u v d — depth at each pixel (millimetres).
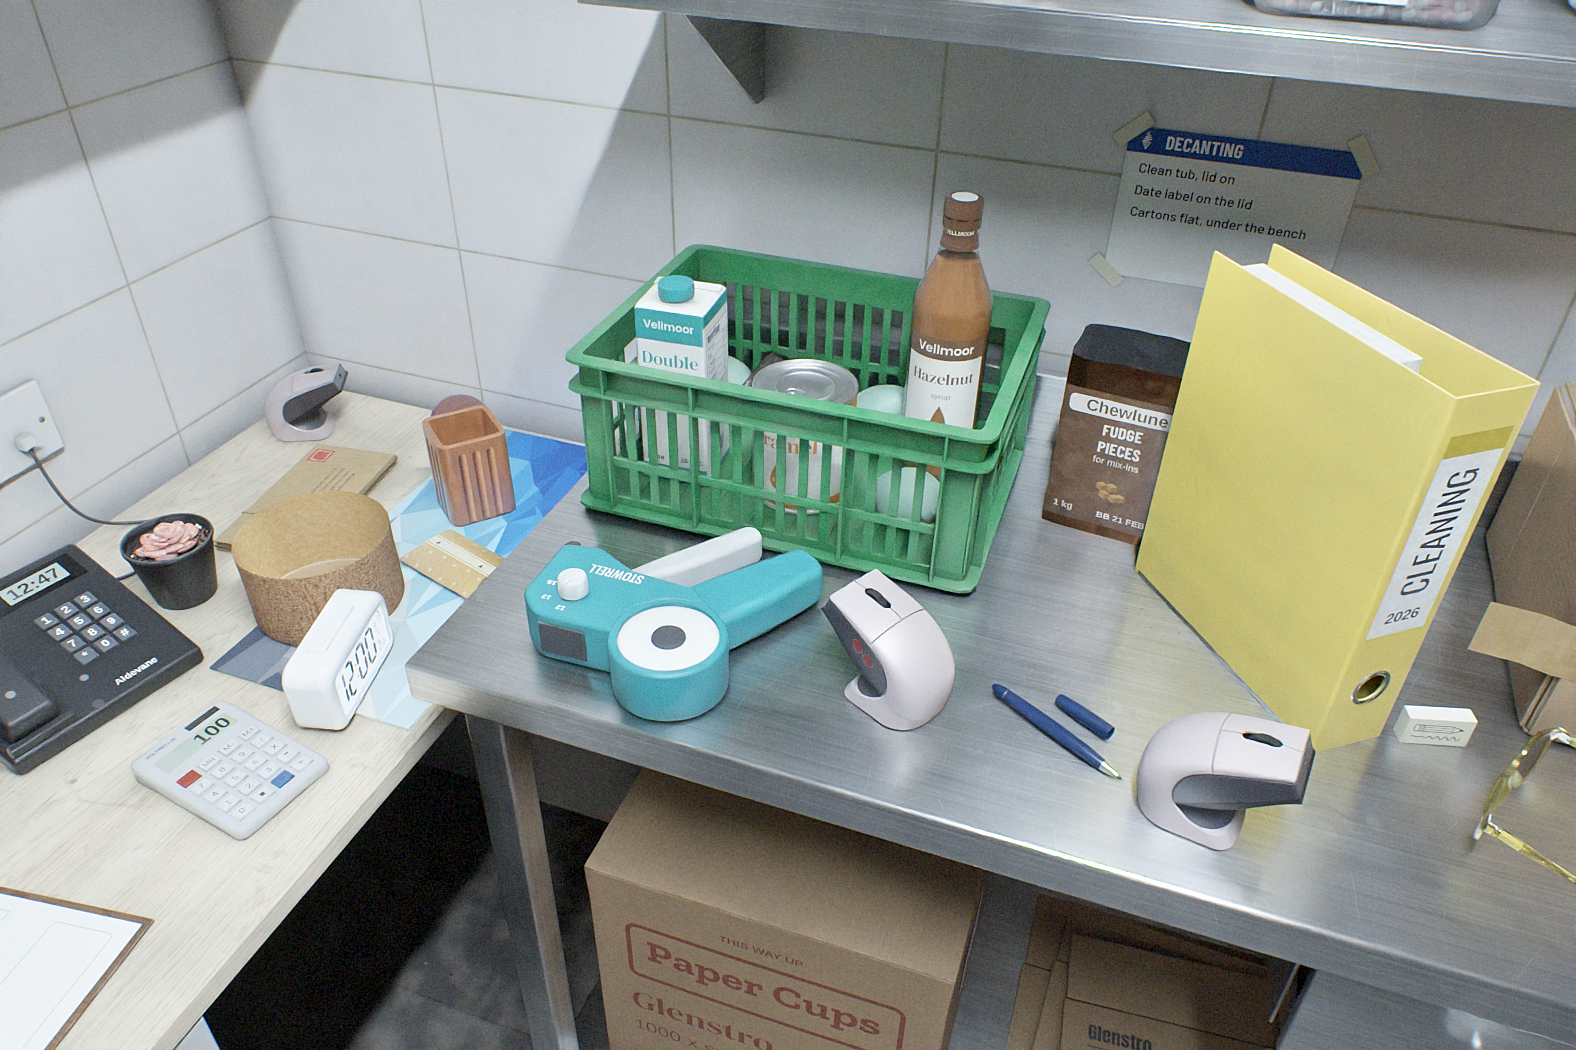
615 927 1239
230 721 1064
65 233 1234
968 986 1483
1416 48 756
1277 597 883
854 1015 1181
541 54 1247
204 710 1072
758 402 992
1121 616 1012
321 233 1493
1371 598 791
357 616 1095
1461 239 1035
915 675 863
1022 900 1593
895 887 1178
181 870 949
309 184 1456
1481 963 735
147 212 1326
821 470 1011
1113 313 1185
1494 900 775
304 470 1423
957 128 1136
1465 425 714
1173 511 993
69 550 1184
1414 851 807
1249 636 924
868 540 1037
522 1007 1660
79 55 1205
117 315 1318
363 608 1105
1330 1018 810
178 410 1432
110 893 929
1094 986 1458
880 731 891
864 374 1260
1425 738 889
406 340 1545
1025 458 1225
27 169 1178
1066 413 1059
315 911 1783
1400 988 754
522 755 1046
